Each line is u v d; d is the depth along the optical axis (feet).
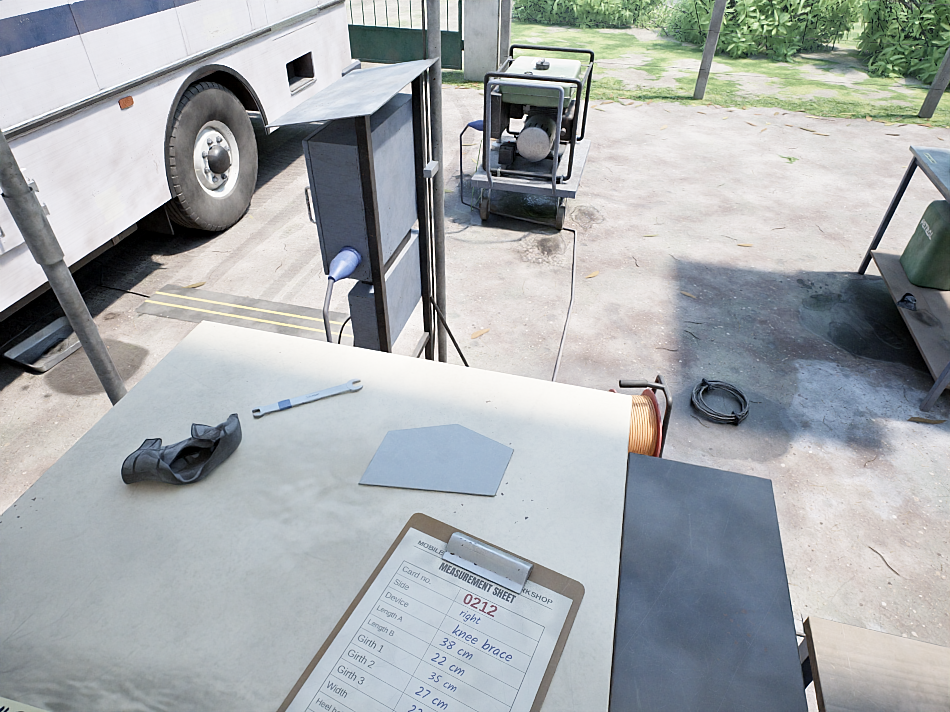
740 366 9.405
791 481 7.654
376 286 6.098
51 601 2.188
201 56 10.697
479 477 2.634
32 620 2.132
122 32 9.075
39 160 8.127
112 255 11.824
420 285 7.714
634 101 19.902
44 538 2.389
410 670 1.997
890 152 16.578
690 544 2.476
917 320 9.500
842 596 6.455
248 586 2.241
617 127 17.919
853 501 7.423
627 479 2.736
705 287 11.161
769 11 23.771
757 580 2.354
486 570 2.271
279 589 2.233
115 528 2.429
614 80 21.902
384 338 6.513
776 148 16.716
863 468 7.833
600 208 13.677
